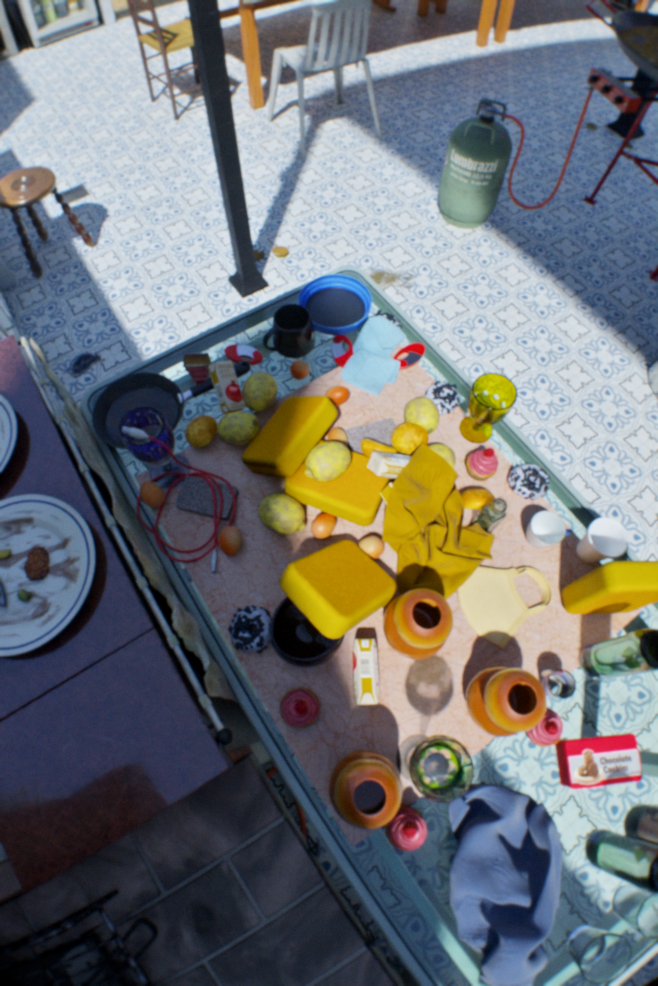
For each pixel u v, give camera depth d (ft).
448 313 7.491
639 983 3.850
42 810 2.058
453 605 3.074
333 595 2.616
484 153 7.064
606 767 2.529
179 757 2.178
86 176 9.057
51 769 2.136
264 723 2.776
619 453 6.471
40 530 2.613
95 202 8.682
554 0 13.842
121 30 12.301
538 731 2.625
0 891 1.992
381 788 2.606
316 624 2.578
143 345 7.197
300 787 2.635
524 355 7.157
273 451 3.169
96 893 2.322
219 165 5.896
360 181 8.896
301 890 2.364
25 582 2.492
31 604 2.444
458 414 3.677
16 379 3.075
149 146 9.466
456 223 8.296
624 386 6.946
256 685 2.867
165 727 2.232
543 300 7.640
